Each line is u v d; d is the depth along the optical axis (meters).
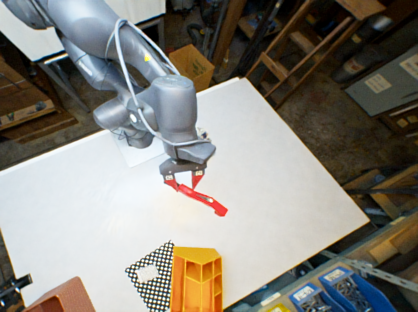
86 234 0.784
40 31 0.967
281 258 0.770
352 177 1.674
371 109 1.793
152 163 0.882
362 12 0.700
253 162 0.893
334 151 1.747
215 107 0.981
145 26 1.261
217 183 0.859
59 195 0.830
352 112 1.878
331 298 0.616
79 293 0.683
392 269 0.815
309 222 0.815
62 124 1.695
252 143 0.923
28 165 0.869
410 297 0.603
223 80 1.968
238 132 0.940
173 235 0.789
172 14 2.247
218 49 1.696
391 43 1.817
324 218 0.821
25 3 0.295
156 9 1.175
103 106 0.515
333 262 0.736
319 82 1.983
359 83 1.769
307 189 0.858
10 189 0.834
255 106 0.987
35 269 0.741
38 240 0.773
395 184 1.238
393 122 1.717
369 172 1.566
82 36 0.277
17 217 0.799
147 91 0.276
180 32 2.161
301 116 1.854
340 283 0.674
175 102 0.244
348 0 0.718
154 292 0.724
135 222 0.802
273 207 0.831
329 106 1.895
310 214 0.825
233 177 0.869
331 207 0.836
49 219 0.799
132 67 1.997
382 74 1.591
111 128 0.561
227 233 0.795
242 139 0.928
